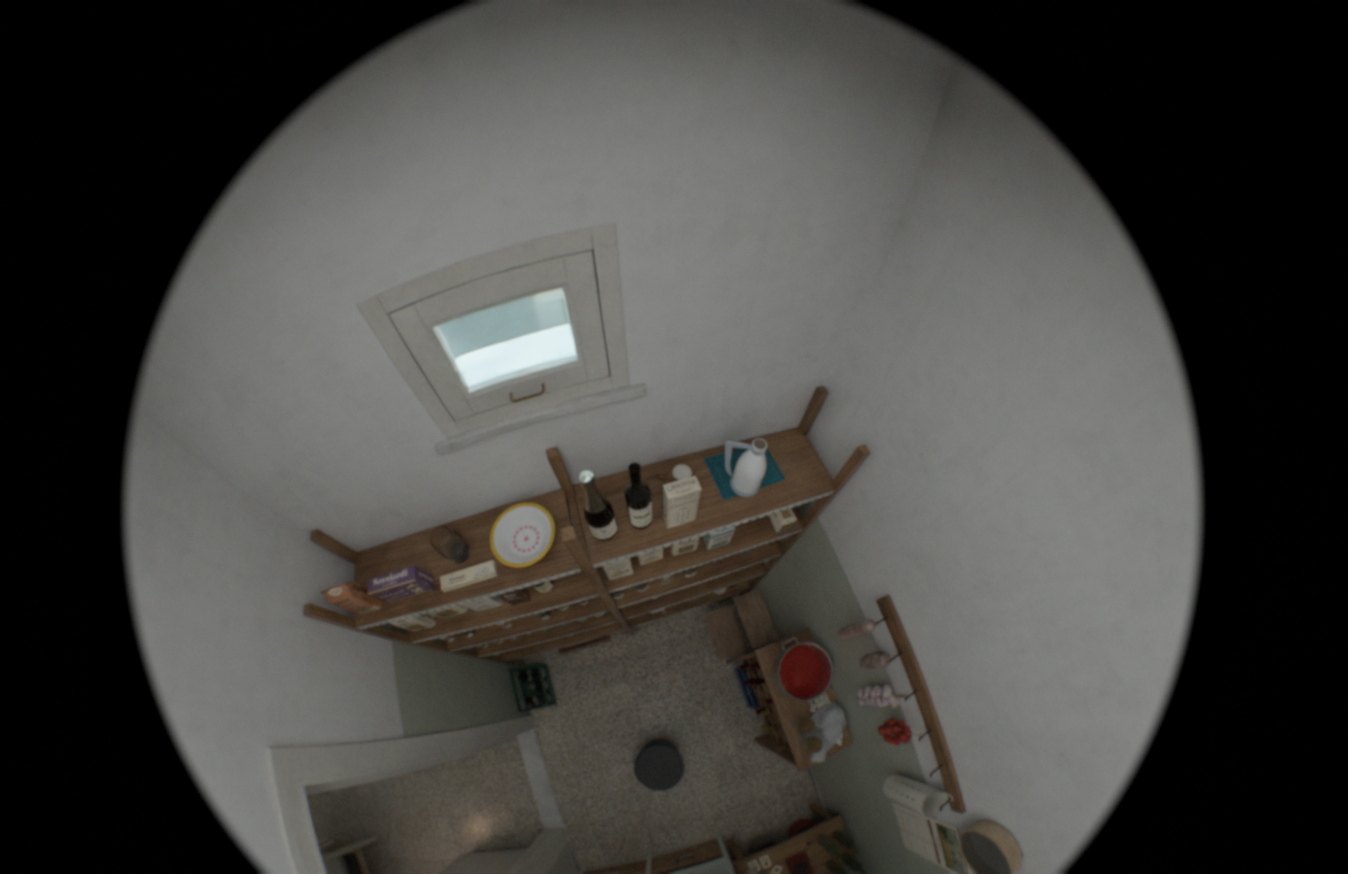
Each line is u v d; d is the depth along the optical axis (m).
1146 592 0.263
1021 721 0.551
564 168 0.401
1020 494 0.543
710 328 0.798
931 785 0.897
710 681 2.514
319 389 0.535
